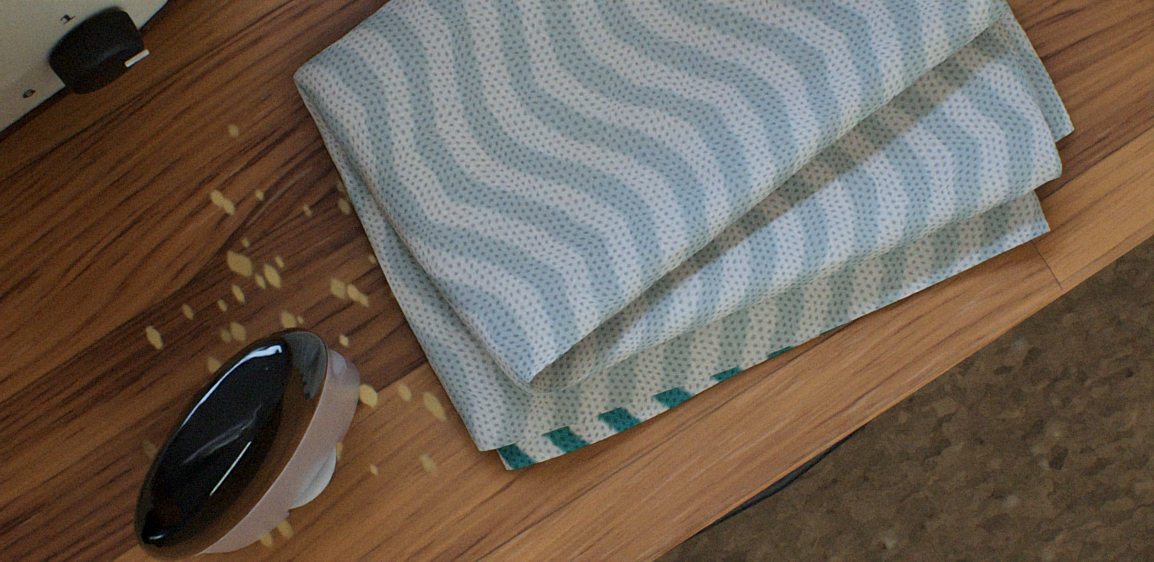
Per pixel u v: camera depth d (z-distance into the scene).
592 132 0.515
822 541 1.414
